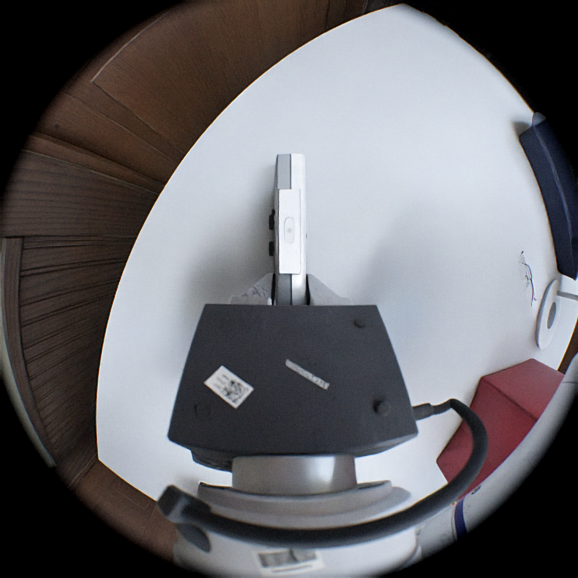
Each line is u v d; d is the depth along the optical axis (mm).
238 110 225
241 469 58
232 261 256
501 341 273
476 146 221
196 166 238
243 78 366
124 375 287
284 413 72
